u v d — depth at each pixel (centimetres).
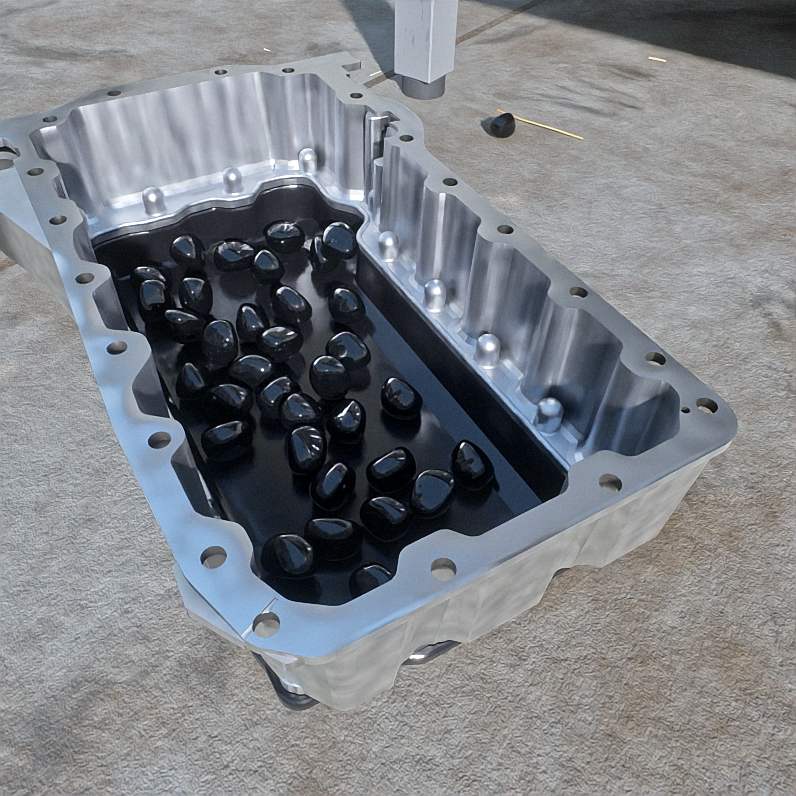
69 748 31.2
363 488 40.7
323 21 94.0
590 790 30.3
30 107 75.1
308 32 91.2
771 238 59.7
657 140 71.7
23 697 32.7
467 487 39.9
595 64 85.1
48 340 49.7
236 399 42.3
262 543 38.1
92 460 42.3
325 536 36.1
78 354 48.7
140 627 35.1
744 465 42.7
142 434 28.7
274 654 23.0
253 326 47.1
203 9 96.6
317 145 55.6
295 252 55.6
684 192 64.7
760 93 79.9
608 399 33.9
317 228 56.7
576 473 27.9
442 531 26.0
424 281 46.0
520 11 97.5
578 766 30.9
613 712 32.5
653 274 55.9
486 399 41.8
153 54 85.5
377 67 83.6
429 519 38.3
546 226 60.5
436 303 44.6
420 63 74.7
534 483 39.9
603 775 30.7
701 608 36.2
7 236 41.4
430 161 43.8
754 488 41.5
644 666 34.0
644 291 54.4
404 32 73.8
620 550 33.4
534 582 29.7
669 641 34.9
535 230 60.1
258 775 30.5
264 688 33.1
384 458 39.3
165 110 50.2
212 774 30.5
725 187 65.4
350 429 41.1
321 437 40.6
